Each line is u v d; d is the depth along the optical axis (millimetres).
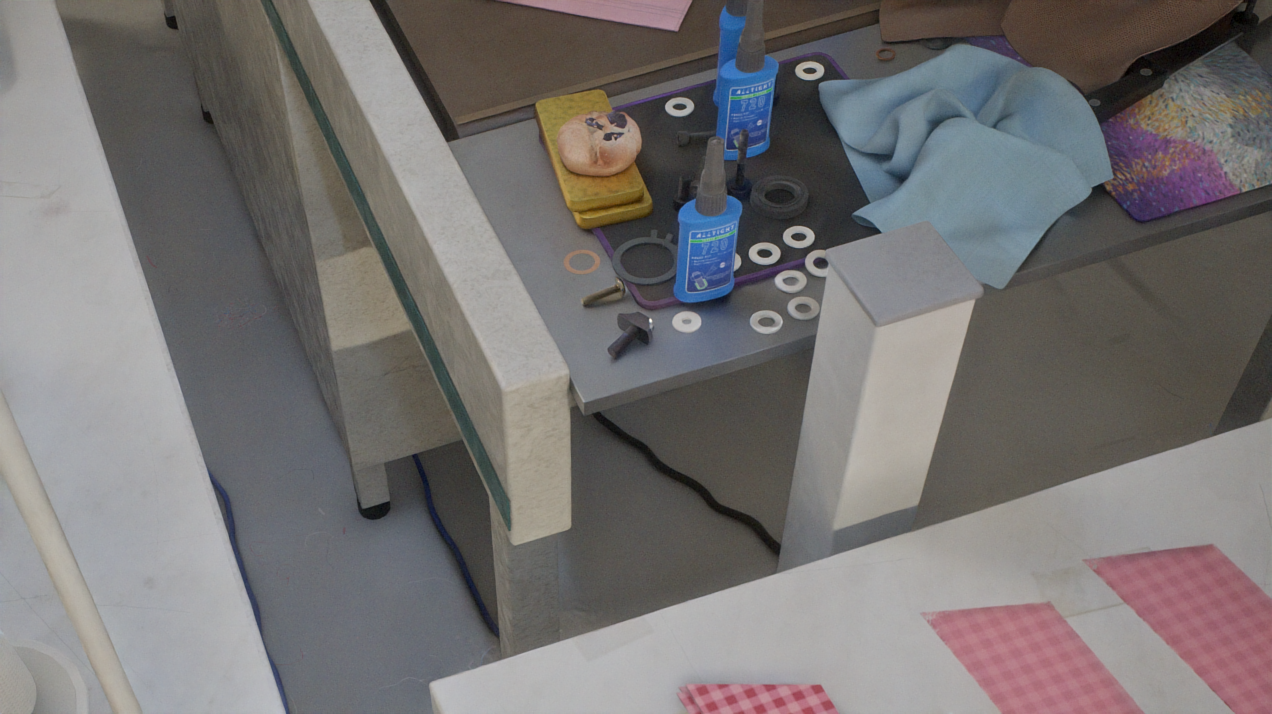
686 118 1063
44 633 991
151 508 1044
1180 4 1044
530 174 1049
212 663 966
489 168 1056
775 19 1128
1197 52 1044
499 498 1027
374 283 1685
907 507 961
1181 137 1009
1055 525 920
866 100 1016
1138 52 1050
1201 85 1037
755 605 905
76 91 1324
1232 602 876
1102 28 1062
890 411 878
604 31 1138
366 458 1900
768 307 957
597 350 948
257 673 958
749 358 939
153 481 1058
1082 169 986
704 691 862
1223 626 867
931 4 1118
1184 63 1039
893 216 966
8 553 1032
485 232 1004
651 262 984
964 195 976
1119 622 877
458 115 1096
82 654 979
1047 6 1083
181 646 975
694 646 893
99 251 1201
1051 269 961
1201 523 911
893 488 940
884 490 939
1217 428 1330
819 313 950
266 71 1544
